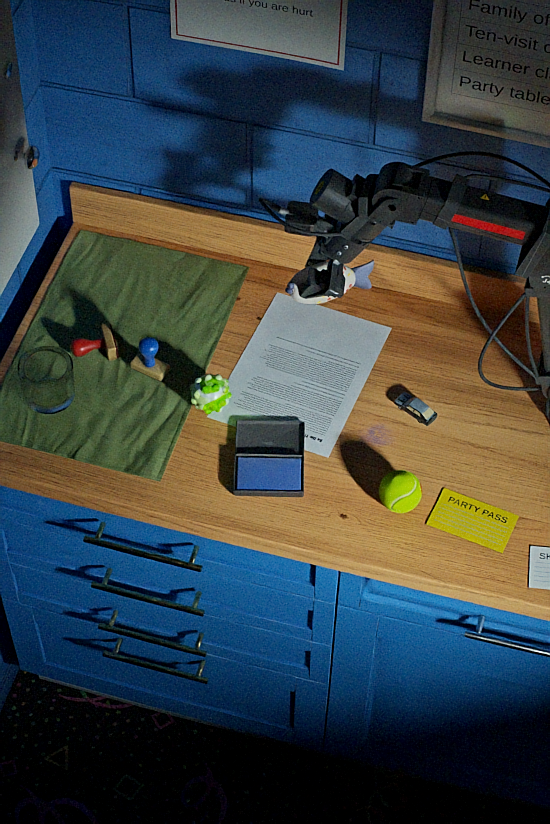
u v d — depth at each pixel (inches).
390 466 97.78
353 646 103.66
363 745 115.21
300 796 121.88
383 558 93.60
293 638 105.10
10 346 103.46
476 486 96.90
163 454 98.10
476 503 96.00
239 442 98.61
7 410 100.10
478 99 92.04
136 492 96.36
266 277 107.46
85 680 119.86
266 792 122.07
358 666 105.65
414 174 87.56
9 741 124.43
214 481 96.94
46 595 111.18
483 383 101.95
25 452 98.13
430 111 93.52
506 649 98.58
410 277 105.27
